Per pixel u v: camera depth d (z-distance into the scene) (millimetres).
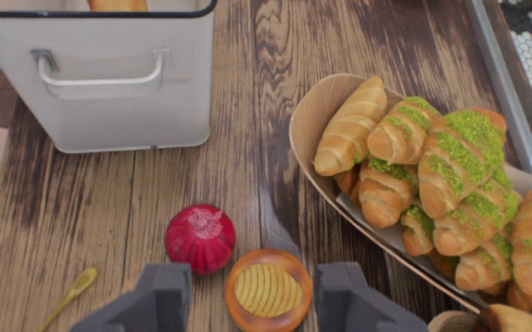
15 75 407
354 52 710
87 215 521
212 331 485
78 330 108
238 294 486
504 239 466
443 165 415
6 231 498
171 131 542
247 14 710
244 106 628
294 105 643
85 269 489
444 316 450
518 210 455
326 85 535
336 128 510
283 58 680
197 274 477
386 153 442
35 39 369
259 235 544
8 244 492
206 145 589
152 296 127
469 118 420
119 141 545
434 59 732
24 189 523
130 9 538
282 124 624
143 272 135
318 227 561
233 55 667
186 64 429
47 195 524
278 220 557
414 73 710
